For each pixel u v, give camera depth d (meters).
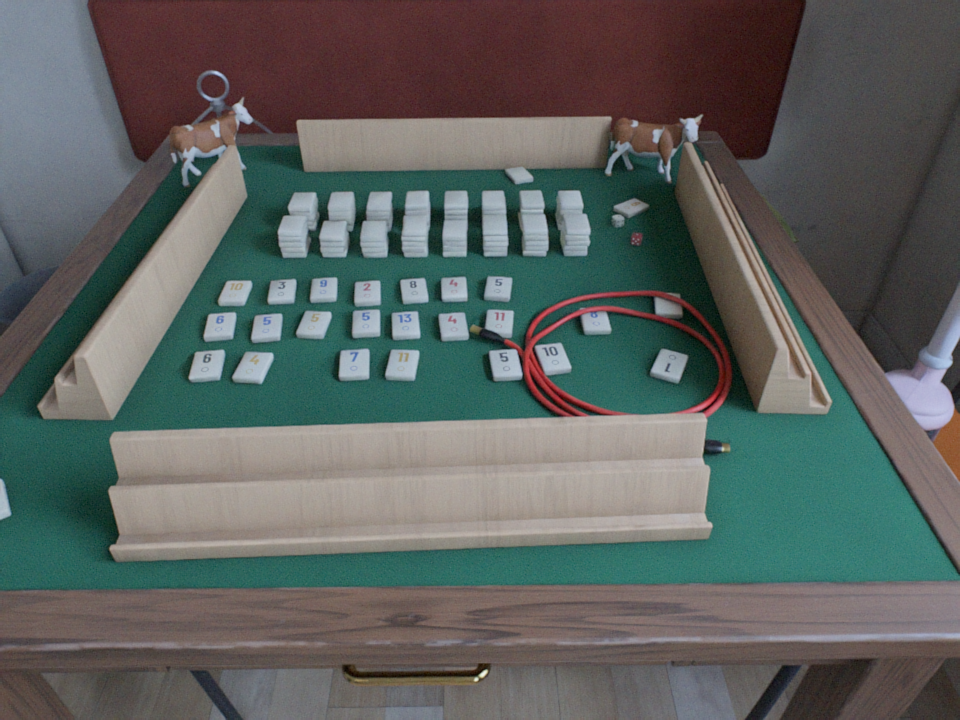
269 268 0.825
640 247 0.862
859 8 1.463
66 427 0.625
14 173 1.664
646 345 0.714
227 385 0.667
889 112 1.598
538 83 1.488
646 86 1.491
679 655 0.478
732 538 0.534
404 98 1.507
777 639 0.469
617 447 0.534
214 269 0.824
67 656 0.470
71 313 0.757
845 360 0.691
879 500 0.561
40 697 0.644
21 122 1.590
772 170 1.681
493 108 1.523
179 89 1.486
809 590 0.496
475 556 0.521
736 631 0.472
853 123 1.613
